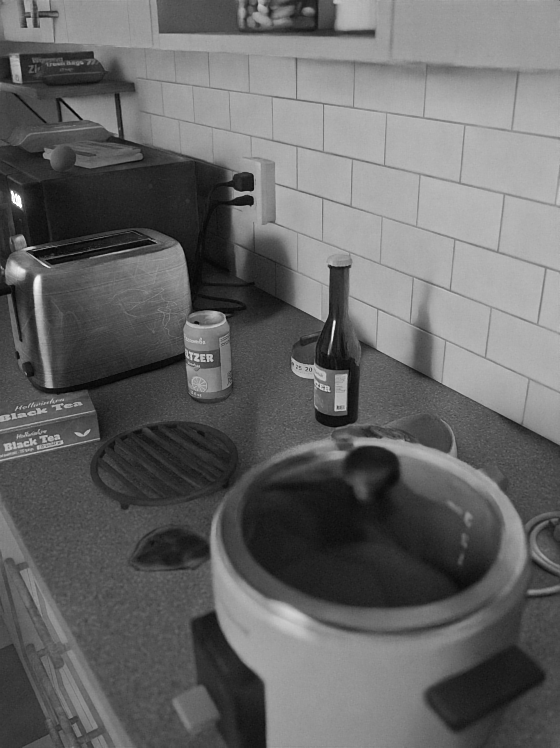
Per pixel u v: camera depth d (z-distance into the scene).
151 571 0.727
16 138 1.465
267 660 0.472
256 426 0.983
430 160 0.989
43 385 1.059
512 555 0.489
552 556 0.740
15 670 1.736
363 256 1.166
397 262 1.100
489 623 0.451
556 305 0.877
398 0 0.548
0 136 2.778
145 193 1.325
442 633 0.438
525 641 0.640
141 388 1.087
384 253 1.120
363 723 0.461
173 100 1.577
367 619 0.439
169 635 0.652
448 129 0.947
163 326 1.118
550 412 0.927
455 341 1.040
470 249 0.970
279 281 1.401
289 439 0.952
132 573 0.726
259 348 1.212
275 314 1.348
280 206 1.331
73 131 1.479
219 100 1.415
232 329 1.287
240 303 1.387
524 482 0.858
